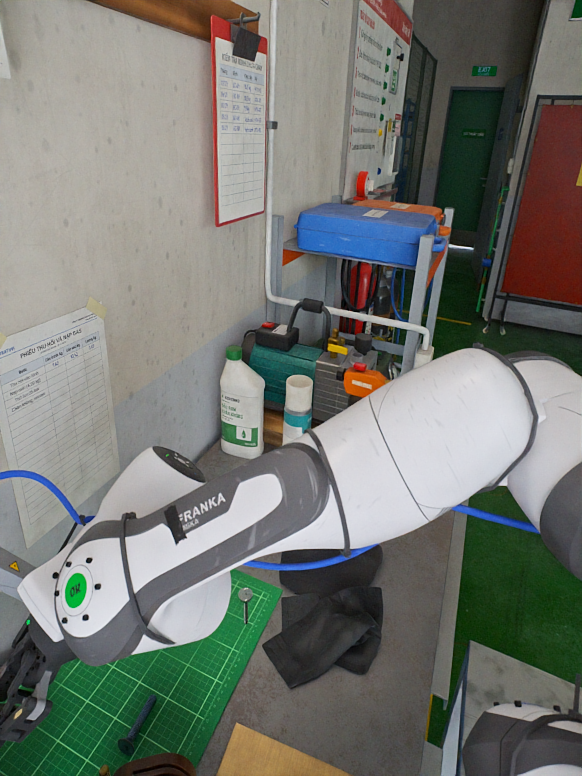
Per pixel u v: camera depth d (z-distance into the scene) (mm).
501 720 329
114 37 694
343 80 1643
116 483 505
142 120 778
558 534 342
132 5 694
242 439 1123
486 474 362
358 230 1251
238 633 744
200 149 942
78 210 691
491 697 815
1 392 627
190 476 494
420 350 1245
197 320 1053
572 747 282
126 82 731
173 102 841
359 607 793
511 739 311
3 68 500
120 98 726
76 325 726
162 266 900
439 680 741
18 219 606
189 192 935
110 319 796
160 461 486
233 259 1153
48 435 715
